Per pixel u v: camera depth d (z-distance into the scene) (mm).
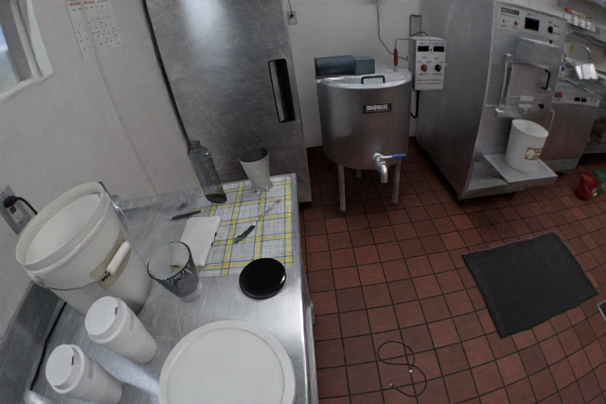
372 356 1200
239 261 597
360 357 1206
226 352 428
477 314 1248
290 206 718
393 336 1261
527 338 1063
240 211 729
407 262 1595
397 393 1039
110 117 889
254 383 383
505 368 988
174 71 1299
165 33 1154
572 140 1618
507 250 1505
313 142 2565
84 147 746
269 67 1337
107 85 855
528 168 1326
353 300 1458
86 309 422
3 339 339
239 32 1203
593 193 1602
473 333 1175
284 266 572
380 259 1644
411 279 1500
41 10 456
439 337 1205
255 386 379
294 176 824
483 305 1277
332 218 1976
